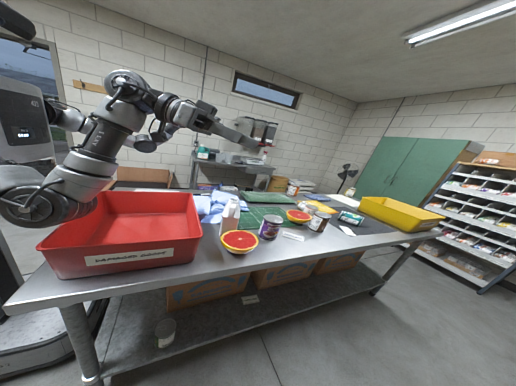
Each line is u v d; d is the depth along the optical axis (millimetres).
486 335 1231
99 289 380
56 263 356
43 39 1696
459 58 1596
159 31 1958
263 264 552
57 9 1648
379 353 999
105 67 1946
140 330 749
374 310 1281
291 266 1055
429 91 2368
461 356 1059
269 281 1044
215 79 2373
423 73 1948
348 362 930
